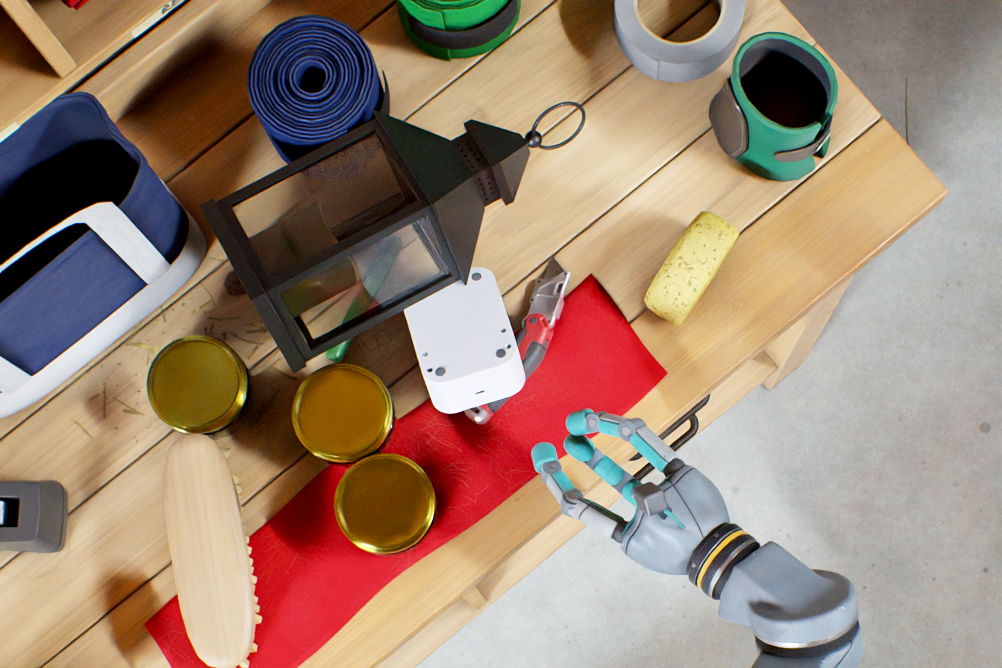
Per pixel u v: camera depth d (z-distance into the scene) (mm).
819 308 2108
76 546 1674
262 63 1616
